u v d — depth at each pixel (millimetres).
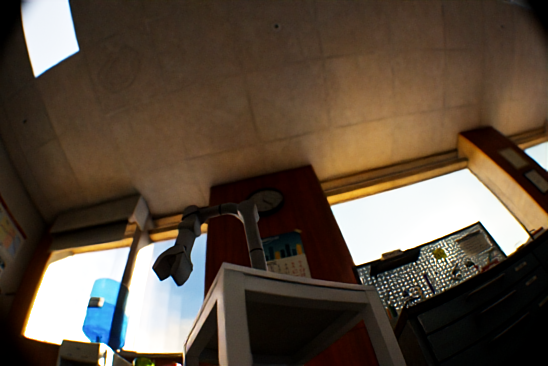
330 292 546
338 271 1541
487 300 672
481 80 2205
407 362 756
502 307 624
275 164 2444
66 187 2240
